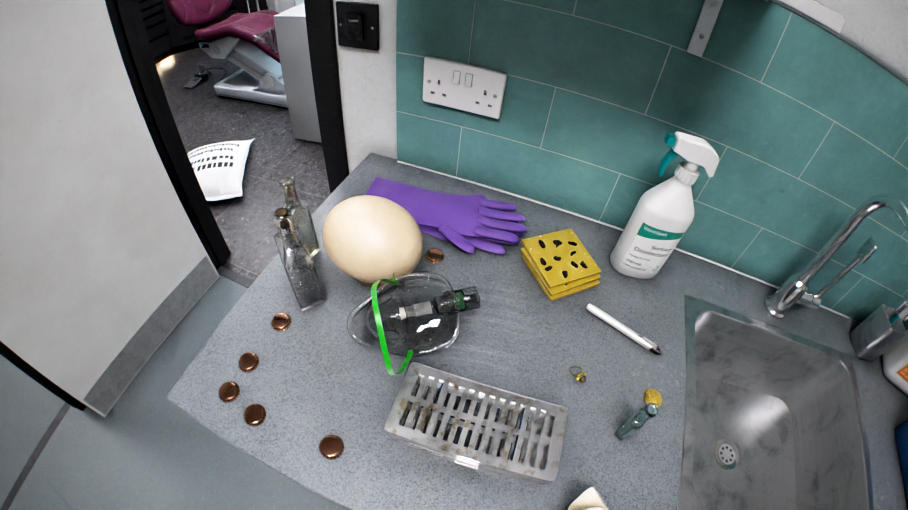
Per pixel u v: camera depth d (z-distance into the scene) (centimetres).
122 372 119.4
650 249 58.5
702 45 43.8
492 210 69.6
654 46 47.3
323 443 42.0
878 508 34.4
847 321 61.5
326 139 82.1
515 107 62.8
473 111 65.2
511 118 64.6
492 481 41.5
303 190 210.6
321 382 47.7
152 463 107.1
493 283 61.1
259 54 265.5
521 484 41.4
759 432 63.3
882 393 49.3
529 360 52.6
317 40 64.6
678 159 58.0
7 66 50.6
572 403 48.7
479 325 55.8
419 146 75.7
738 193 57.2
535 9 50.0
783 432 62.6
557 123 62.2
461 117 67.8
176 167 126.2
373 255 49.9
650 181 63.0
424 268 61.9
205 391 44.4
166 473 106.1
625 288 62.7
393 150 79.6
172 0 219.1
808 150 46.4
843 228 45.6
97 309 103.5
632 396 49.7
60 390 100.3
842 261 55.2
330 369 49.1
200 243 147.0
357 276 52.8
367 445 43.0
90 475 96.8
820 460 51.0
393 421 42.2
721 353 66.0
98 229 97.2
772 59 40.7
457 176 77.9
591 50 51.4
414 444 42.2
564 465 43.1
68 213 84.5
